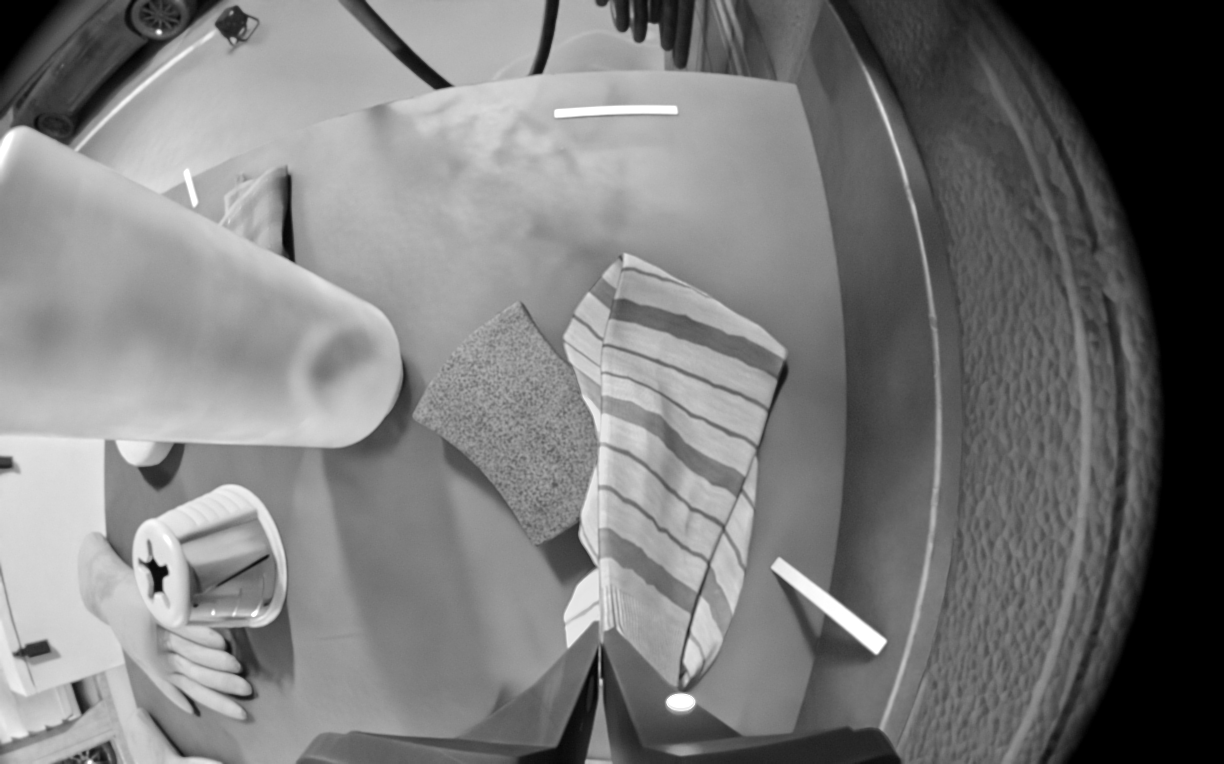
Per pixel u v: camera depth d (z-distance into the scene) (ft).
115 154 6.371
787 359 0.603
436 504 0.715
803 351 0.597
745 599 0.599
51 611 2.649
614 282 0.660
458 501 0.706
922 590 0.331
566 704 0.230
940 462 0.334
